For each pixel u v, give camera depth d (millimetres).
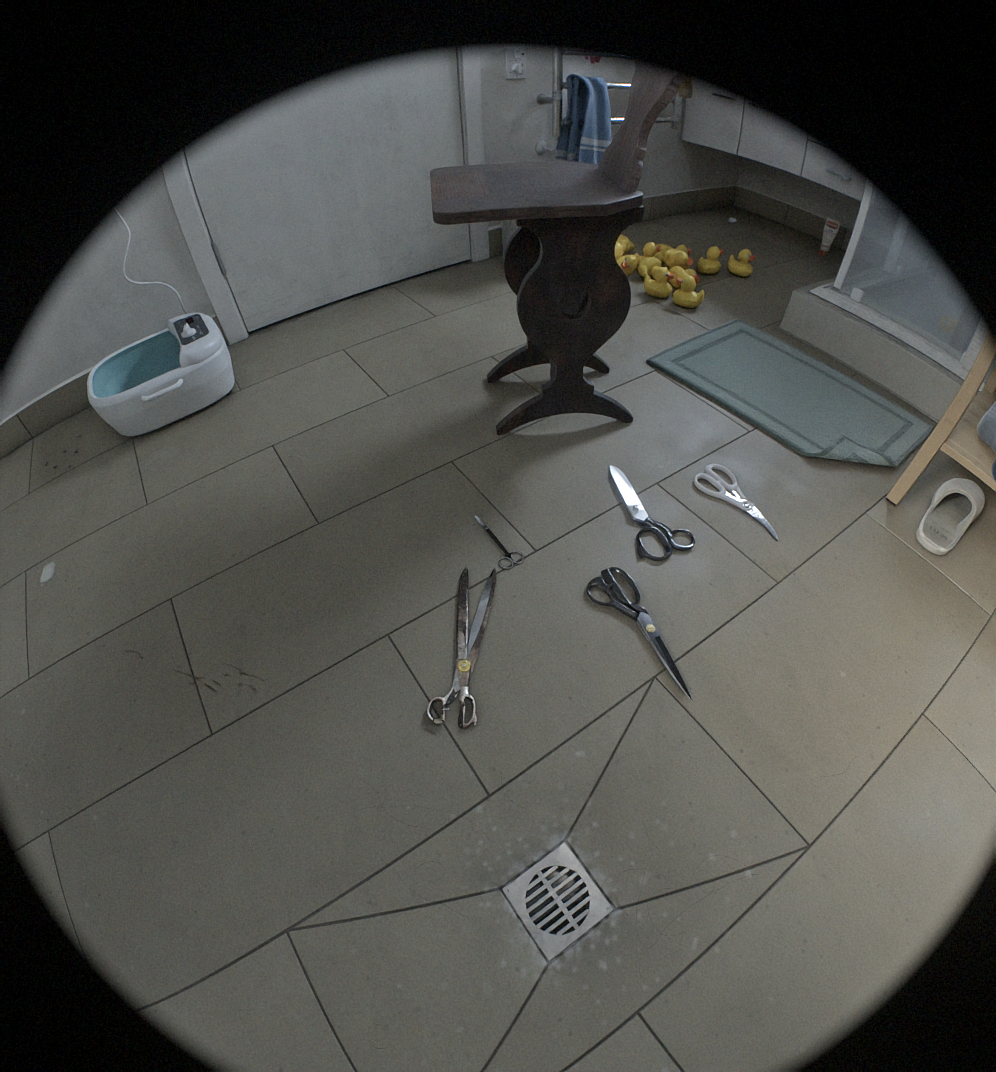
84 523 951
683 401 1109
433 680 726
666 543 855
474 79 1160
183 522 935
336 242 1338
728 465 979
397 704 706
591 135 1338
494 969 518
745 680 711
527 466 992
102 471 1049
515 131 1359
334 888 569
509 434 1054
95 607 822
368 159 1214
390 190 1311
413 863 586
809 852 571
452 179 768
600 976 510
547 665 735
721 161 1842
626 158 697
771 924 528
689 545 850
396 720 692
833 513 898
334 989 505
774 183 1838
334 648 762
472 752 664
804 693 695
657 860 579
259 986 504
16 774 641
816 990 480
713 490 938
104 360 1118
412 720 692
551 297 818
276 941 534
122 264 992
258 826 611
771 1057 442
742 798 615
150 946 521
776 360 1206
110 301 1085
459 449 1028
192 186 1010
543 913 588
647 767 645
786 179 1781
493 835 603
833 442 1010
